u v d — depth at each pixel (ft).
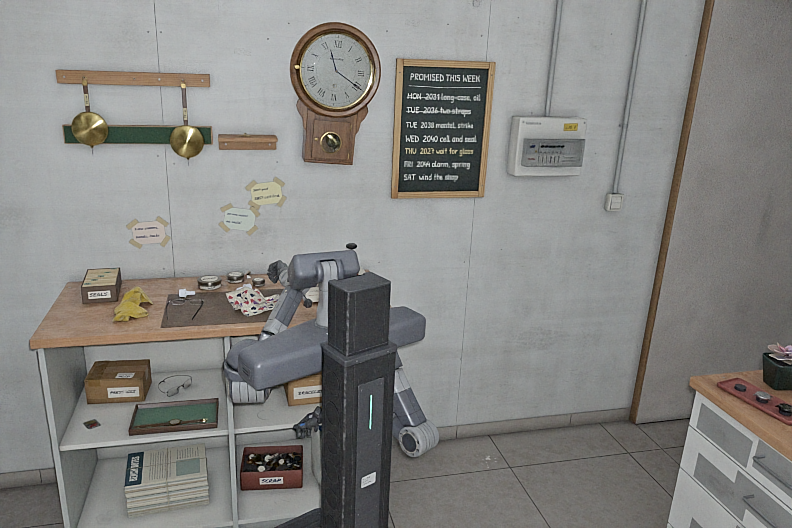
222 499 8.036
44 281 7.837
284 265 7.361
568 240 9.402
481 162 8.627
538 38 8.318
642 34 8.640
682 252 9.755
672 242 9.652
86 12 7.026
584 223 9.374
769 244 10.102
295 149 8.040
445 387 9.724
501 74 8.356
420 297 9.129
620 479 9.250
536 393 10.169
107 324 6.753
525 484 9.057
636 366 10.474
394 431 6.245
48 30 6.996
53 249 7.742
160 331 6.642
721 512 5.974
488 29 8.128
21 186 7.434
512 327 9.660
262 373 4.984
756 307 10.458
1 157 7.288
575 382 10.283
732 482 5.824
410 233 8.775
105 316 6.944
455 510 8.487
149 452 8.166
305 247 8.484
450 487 8.929
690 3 8.659
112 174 7.626
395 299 9.045
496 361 9.791
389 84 8.056
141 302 7.350
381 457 5.642
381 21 7.789
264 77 7.678
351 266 5.587
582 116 8.819
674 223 9.550
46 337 6.409
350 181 8.340
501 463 9.496
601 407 10.579
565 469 9.421
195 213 8.002
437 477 9.126
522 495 8.828
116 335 6.529
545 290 9.587
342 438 5.312
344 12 7.655
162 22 7.232
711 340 10.459
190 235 8.076
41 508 8.219
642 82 8.867
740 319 10.460
